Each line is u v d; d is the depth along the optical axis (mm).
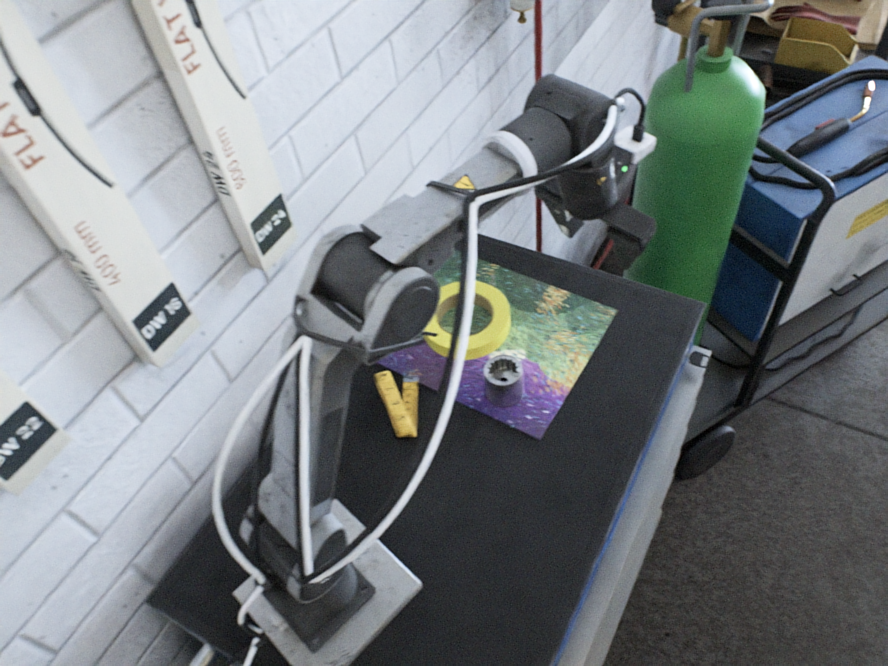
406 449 891
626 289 1017
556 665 770
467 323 531
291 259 917
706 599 1678
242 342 885
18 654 732
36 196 551
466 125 1232
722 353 1937
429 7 1008
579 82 1680
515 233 1634
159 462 823
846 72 1654
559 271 1052
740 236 1501
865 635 1598
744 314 1690
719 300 1750
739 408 1797
